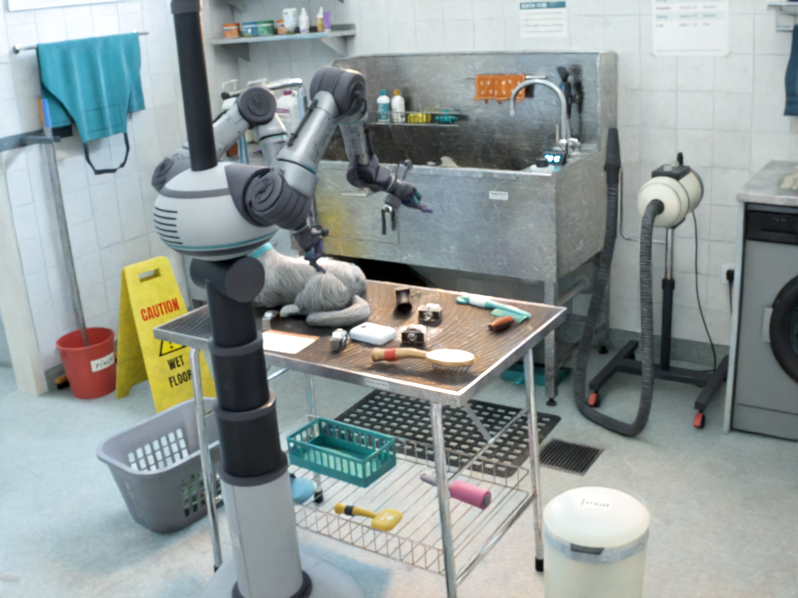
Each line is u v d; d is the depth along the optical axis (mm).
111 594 2407
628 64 3419
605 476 2855
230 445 1797
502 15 3650
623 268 3710
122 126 3855
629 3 3336
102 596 2399
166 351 3494
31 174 3587
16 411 3625
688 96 3326
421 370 1861
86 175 3830
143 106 3966
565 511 2013
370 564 2490
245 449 1793
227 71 4480
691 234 3495
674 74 3329
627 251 3676
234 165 1634
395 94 3968
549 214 3096
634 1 3322
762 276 2833
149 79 4054
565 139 3263
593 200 3385
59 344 3720
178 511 2677
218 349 1735
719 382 3239
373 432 2516
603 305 3743
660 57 3338
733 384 2998
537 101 3668
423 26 3875
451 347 1974
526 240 3180
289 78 4154
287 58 4353
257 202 1535
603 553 1914
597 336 3878
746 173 3293
